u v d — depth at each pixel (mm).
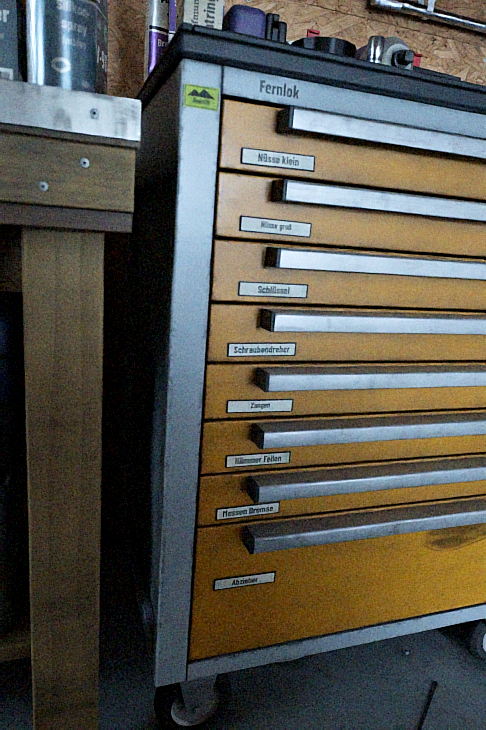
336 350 677
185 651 717
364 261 622
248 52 539
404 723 875
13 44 519
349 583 785
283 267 591
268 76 564
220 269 601
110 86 1055
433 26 1241
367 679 959
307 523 718
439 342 727
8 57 520
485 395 779
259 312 630
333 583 775
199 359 618
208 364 627
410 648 1041
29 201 475
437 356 732
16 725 820
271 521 712
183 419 630
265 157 584
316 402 687
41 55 487
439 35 1251
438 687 953
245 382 647
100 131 474
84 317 554
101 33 652
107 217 509
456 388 758
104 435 1231
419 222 670
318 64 565
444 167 661
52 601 624
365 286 668
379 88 594
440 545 827
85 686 668
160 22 837
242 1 1094
